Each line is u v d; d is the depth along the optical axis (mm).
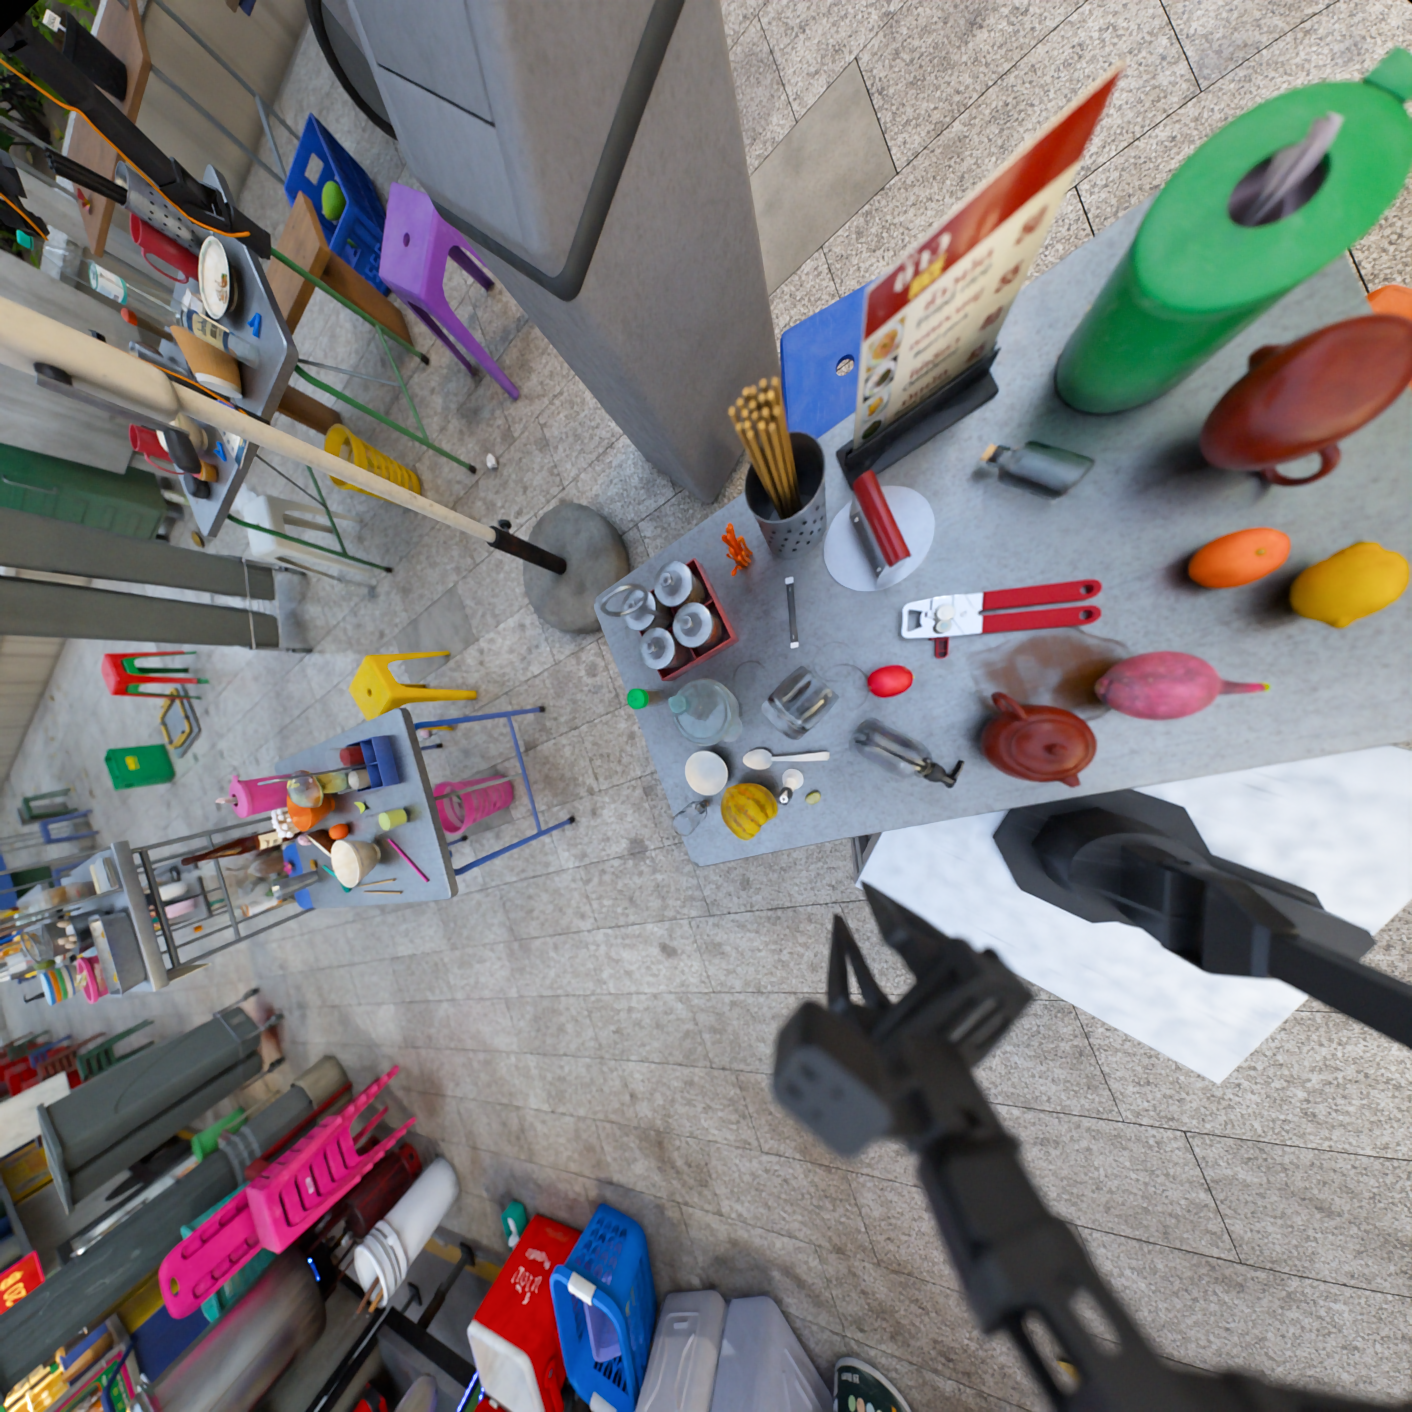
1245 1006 455
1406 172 232
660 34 412
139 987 1387
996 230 263
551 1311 1532
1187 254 267
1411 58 224
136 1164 4409
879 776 494
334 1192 1972
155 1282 2560
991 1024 197
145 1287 2550
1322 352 270
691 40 436
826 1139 167
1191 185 264
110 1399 2087
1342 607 307
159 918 1382
